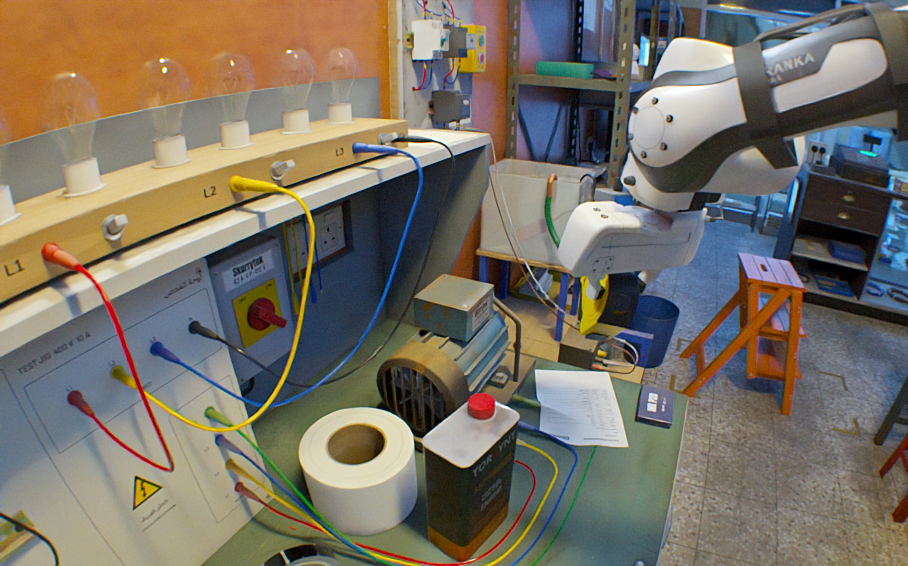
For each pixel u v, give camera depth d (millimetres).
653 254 549
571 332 1121
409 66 949
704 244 3893
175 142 416
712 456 1745
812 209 2651
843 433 1767
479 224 1535
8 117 363
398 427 642
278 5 653
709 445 1802
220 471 539
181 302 454
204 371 497
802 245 2877
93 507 378
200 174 386
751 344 1900
